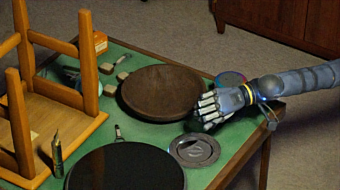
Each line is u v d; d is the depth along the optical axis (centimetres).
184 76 258.6
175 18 416.0
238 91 227.3
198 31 407.2
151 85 259.0
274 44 398.7
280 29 379.6
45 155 235.9
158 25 411.3
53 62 272.9
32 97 256.0
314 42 372.5
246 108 254.6
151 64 272.0
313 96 368.3
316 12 363.1
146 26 410.7
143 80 258.4
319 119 356.3
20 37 245.0
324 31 365.7
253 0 379.1
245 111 250.1
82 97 246.8
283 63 387.0
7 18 416.2
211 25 411.2
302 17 368.9
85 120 247.6
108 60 273.7
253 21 386.2
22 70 253.7
